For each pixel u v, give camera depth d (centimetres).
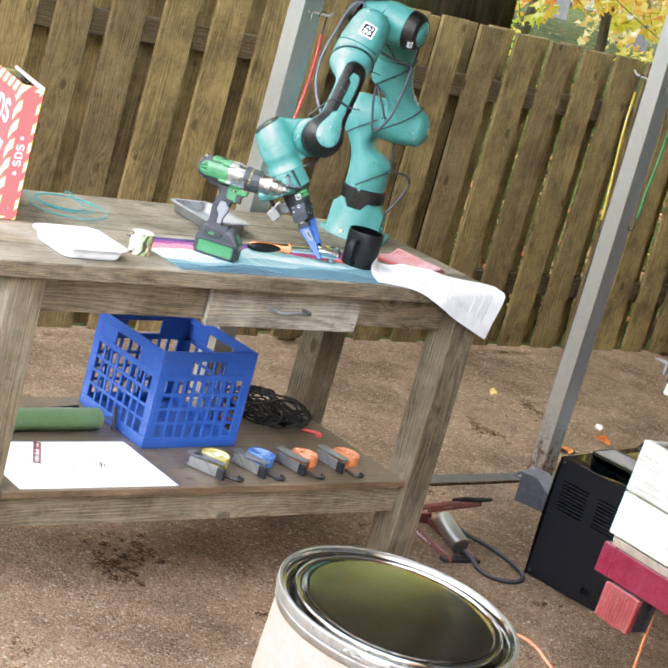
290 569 286.8
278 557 464.5
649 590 379.0
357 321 428.3
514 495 568.2
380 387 648.4
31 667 367.3
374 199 460.1
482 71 678.2
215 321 397.9
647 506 382.4
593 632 471.8
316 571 287.4
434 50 658.9
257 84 612.5
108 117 578.9
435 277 444.9
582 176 738.1
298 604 275.8
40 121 562.9
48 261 358.6
